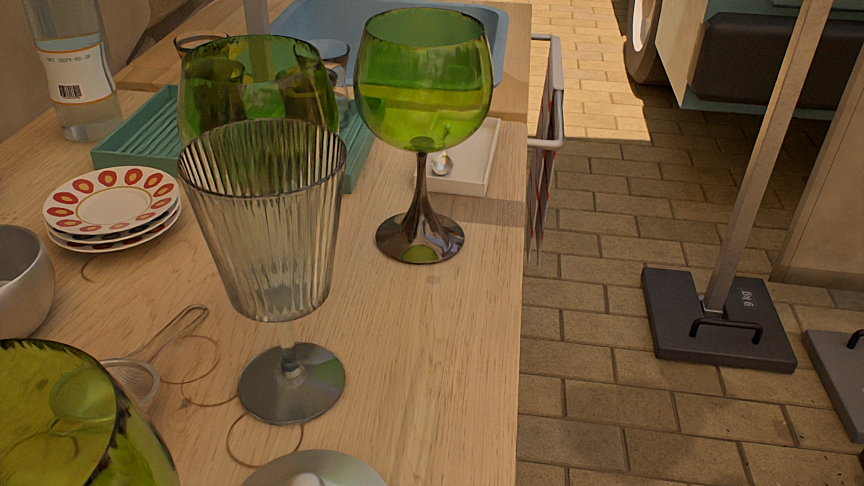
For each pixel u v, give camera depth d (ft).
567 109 7.530
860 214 4.205
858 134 3.922
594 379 4.289
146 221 1.818
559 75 3.346
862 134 3.918
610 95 7.907
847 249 4.358
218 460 1.341
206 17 3.518
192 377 1.515
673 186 6.227
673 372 4.344
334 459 1.309
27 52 2.807
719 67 5.118
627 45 8.492
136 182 2.014
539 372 4.323
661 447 3.870
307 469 1.273
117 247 1.810
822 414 4.094
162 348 1.525
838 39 4.906
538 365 4.367
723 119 7.413
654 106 7.656
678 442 3.901
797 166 6.589
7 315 1.488
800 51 3.627
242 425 1.411
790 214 5.890
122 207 1.938
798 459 3.823
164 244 1.915
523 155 2.387
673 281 4.896
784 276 4.547
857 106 3.832
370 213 2.067
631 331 4.643
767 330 4.497
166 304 1.710
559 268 5.222
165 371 1.528
